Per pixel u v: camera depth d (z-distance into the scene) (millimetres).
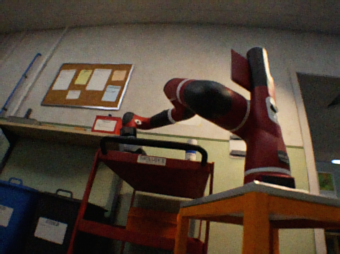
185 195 1302
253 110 645
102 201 1480
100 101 1944
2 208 1112
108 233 697
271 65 1986
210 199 446
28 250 990
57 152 1725
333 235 2985
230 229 1304
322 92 3067
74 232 708
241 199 334
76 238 713
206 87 606
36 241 1010
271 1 2009
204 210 463
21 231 1102
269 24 2259
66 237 1010
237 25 2358
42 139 1790
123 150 1121
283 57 2031
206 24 2412
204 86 611
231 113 624
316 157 5273
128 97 1946
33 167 1672
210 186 752
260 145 549
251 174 526
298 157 1494
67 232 1022
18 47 2662
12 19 2684
